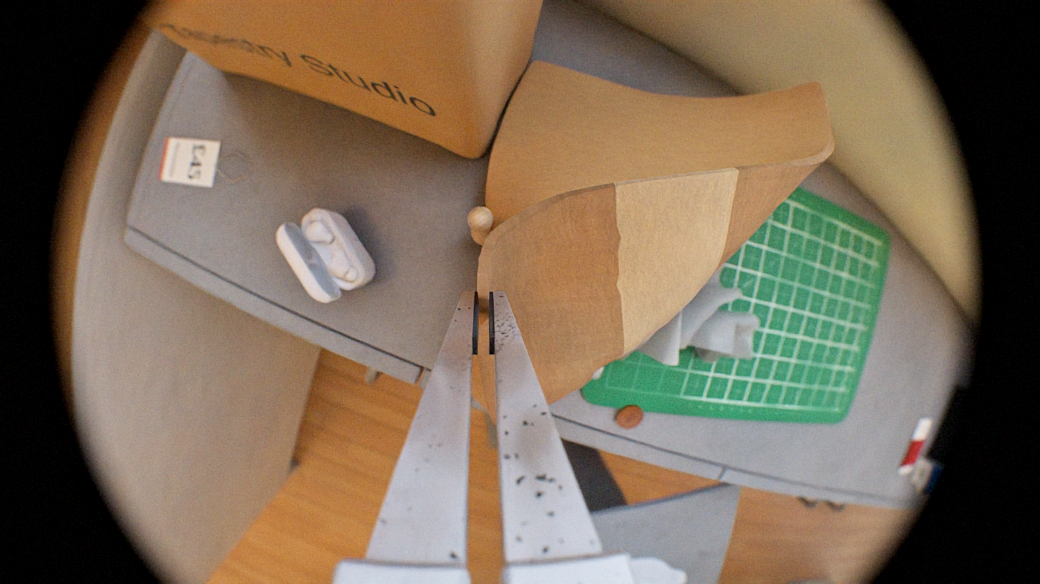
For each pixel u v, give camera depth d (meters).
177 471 0.433
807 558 1.466
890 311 0.302
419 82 0.138
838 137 0.239
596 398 0.275
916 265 0.300
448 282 0.258
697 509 0.391
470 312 0.131
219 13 0.116
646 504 0.386
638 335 0.160
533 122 0.218
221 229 0.237
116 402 0.285
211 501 0.562
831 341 0.292
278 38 0.135
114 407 0.282
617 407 0.278
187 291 0.385
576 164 0.198
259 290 0.246
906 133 0.179
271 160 0.236
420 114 0.186
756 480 0.309
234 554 1.165
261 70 0.197
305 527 1.172
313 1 0.094
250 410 0.667
